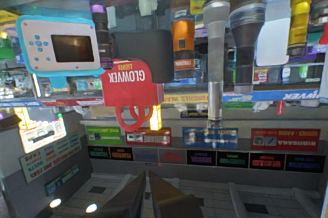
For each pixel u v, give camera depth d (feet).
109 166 38.276
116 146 35.756
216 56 0.755
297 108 26.357
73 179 33.495
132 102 1.820
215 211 26.981
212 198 29.866
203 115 29.959
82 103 6.730
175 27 0.902
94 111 7.148
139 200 0.322
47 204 27.600
